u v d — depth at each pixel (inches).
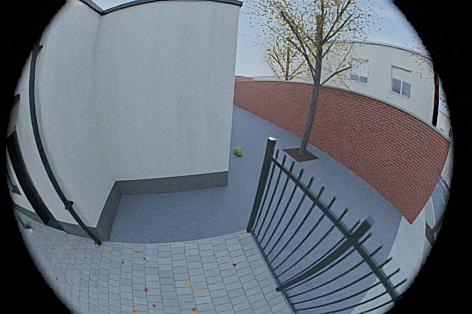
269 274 51.89
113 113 63.73
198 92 76.63
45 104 15.04
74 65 26.60
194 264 55.91
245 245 68.99
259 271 53.96
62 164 29.05
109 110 61.79
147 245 59.99
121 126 69.36
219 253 63.60
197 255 61.06
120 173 82.24
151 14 42.39
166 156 88.95
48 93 15.22
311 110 152.07
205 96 79.06
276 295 40.32
